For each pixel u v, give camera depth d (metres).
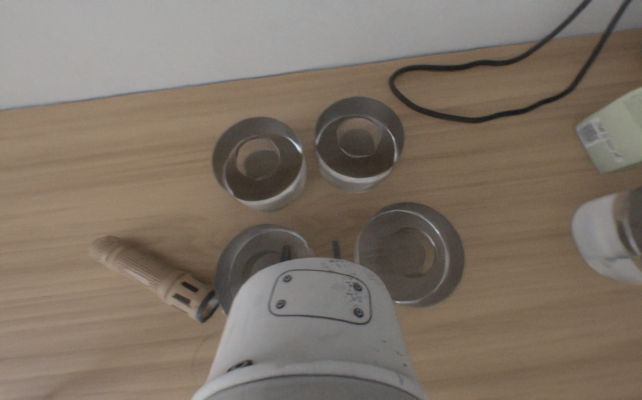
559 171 0.281
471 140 0.295
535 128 0.296
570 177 0.278
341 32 0.288
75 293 0.261
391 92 0.316
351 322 0.086
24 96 0.317
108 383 0.237
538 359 0.231
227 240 0.271
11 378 0.241
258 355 0.078
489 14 0.290
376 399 0.059
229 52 0.294
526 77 0.316
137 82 0.319
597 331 0.236
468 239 0.263
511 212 0.270
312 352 0.076
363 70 0.327
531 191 0.275
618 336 0.234
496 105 0.306
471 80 0.318
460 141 0.295
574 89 0.309
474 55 0.328
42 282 0.265
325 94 0.319
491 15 0.292
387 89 0.318
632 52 0.321
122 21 0.246
